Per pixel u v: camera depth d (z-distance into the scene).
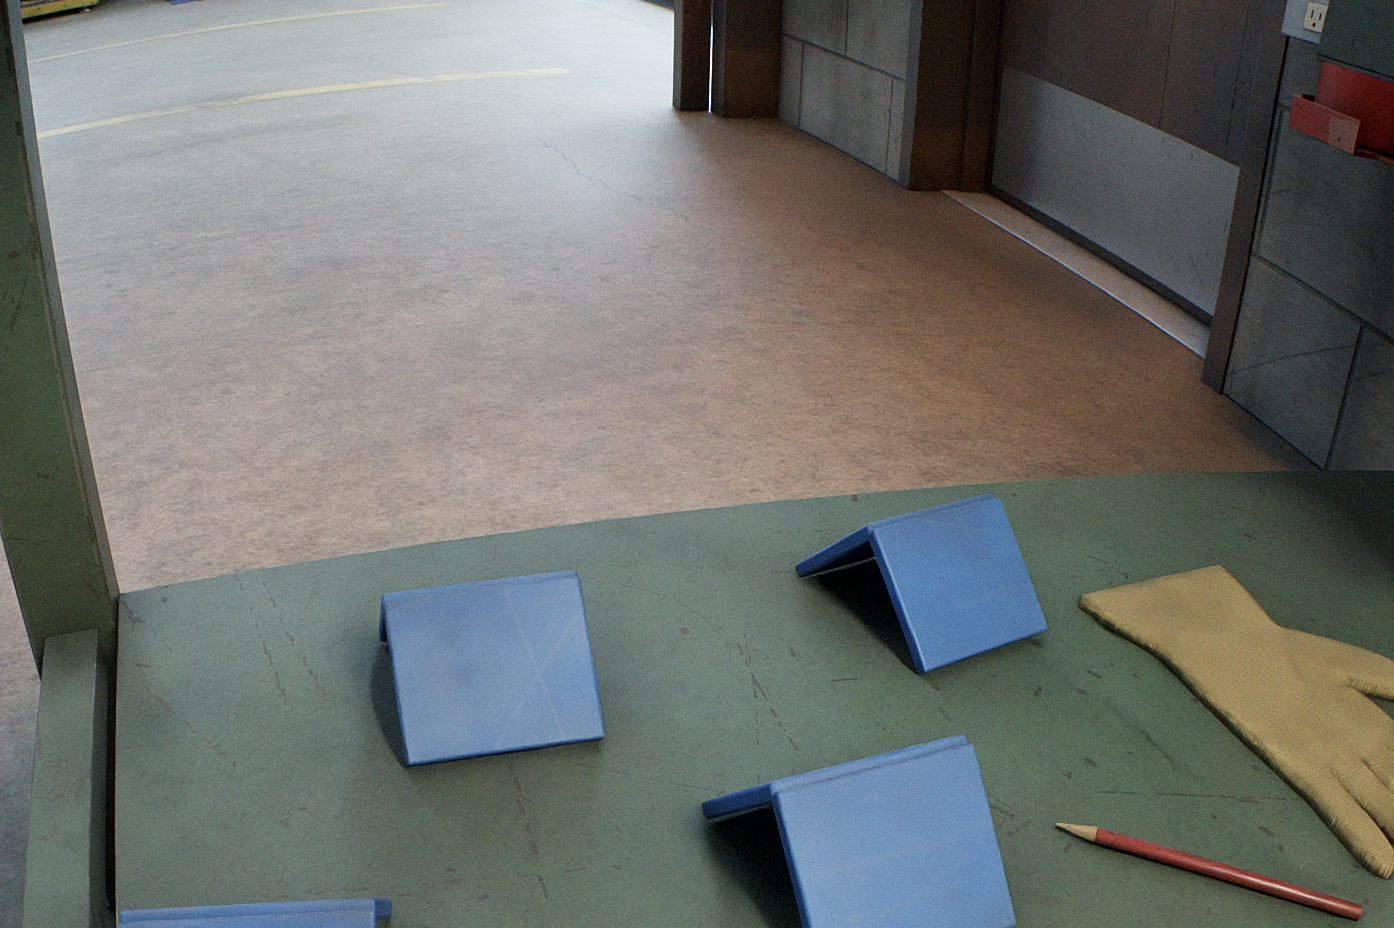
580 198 2.005
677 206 1.972
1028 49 1.849
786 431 1.331
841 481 1.249
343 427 1.346
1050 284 1.756
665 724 0.608
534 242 1.818
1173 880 0.530
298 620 0.676
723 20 2.386
